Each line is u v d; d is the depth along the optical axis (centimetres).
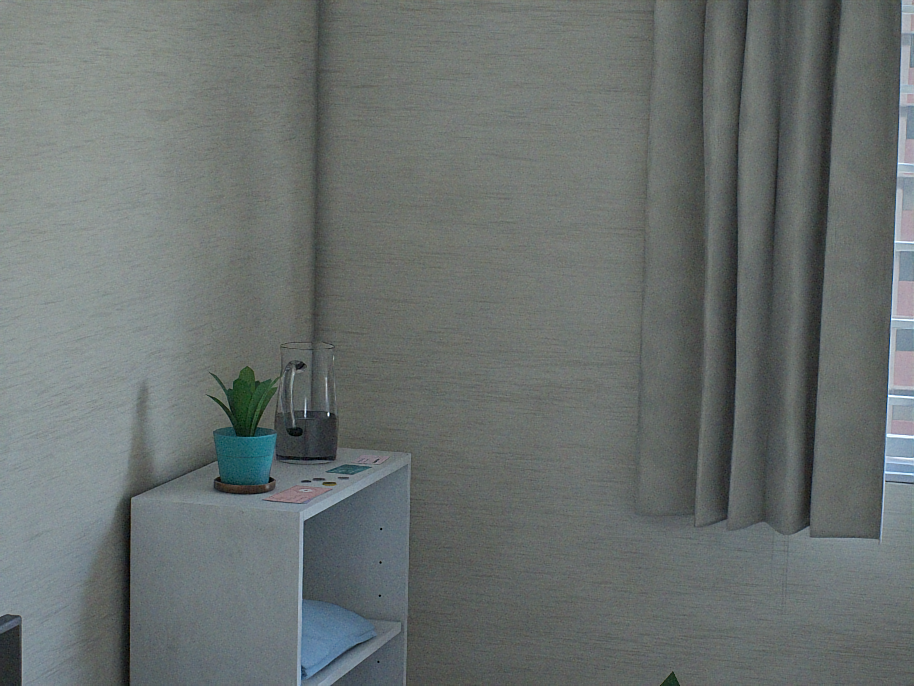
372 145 470.5
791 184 432.1
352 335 476.5
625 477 463.7
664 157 442.1
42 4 353.9
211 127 420.2
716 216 436.5
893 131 431.8
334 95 471.6
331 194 474.2
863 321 434.7
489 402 469.9
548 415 466.7
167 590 392.1
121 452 391.4
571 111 458.2
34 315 357.6
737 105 436.5
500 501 471.7
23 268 353.2
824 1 428.8
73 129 366.7
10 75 345.4
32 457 359.8
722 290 440.7
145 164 393.7
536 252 463.5
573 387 464.6
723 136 434.9
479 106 463.3
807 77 428.4
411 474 476.4
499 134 462.8
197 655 392.0
